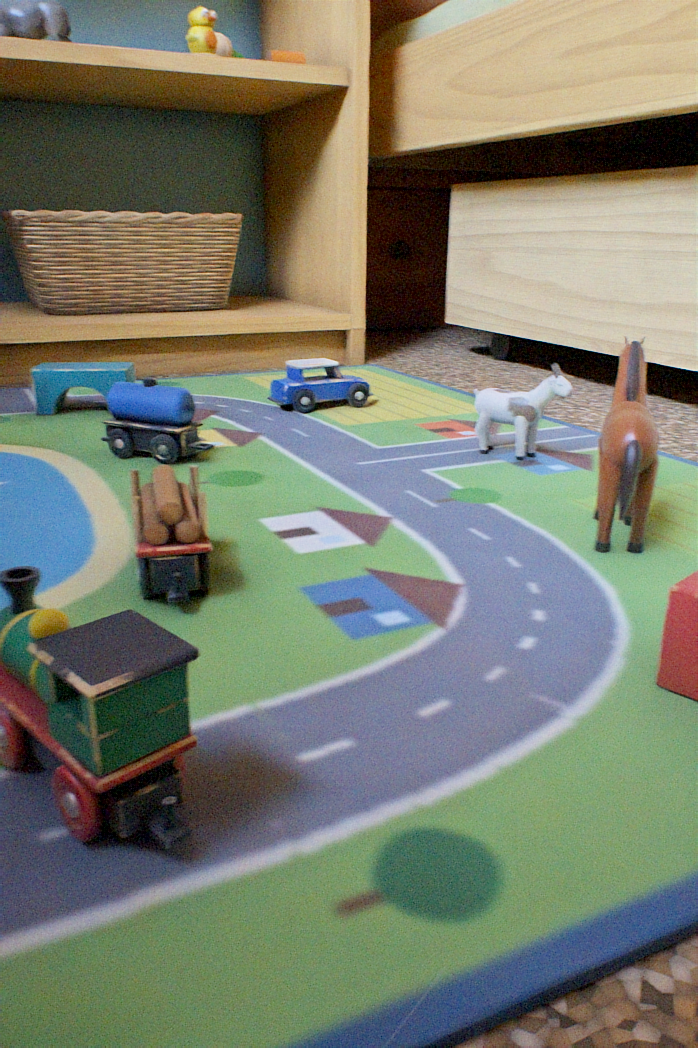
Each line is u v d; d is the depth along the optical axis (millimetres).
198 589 379
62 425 688
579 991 188
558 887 209
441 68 936
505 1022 180
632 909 202
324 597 372
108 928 196
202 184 1193
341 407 766
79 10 1067
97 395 811
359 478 549
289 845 222
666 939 196
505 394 591
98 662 205
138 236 956
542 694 296
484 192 1007
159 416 569
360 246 992
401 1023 173
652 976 191
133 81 922
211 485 532
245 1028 172
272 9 1113
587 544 437
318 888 208
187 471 562
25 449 613
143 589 361
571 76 751
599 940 194
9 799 239
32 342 875
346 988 181
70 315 969
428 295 1408
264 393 828
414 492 521
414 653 324
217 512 482
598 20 713
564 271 895
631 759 260
